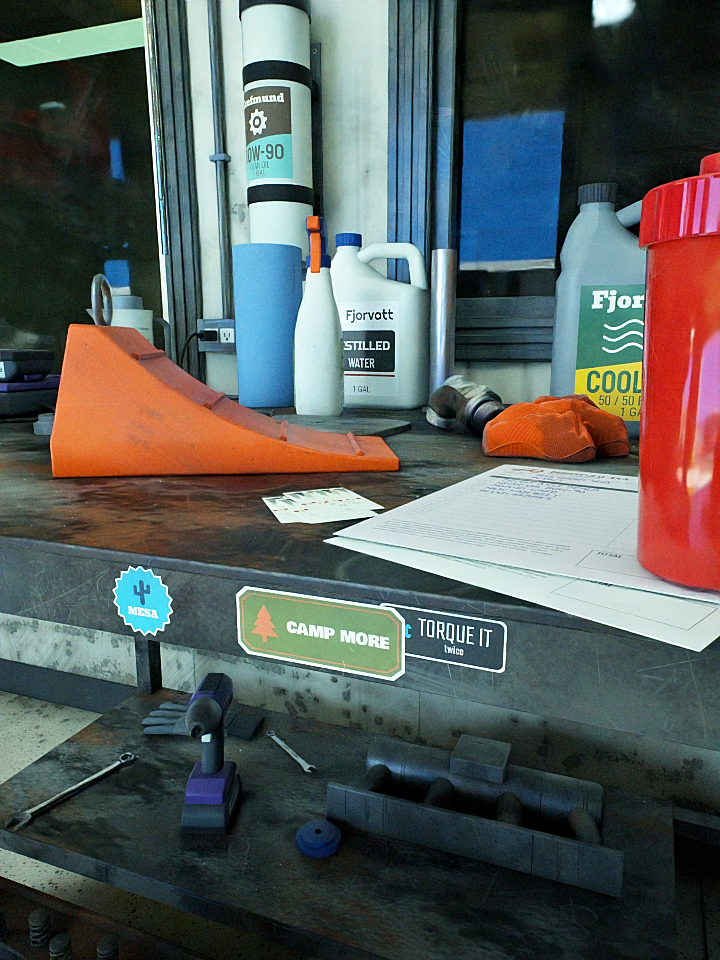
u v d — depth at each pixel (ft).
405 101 4.355
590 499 1.723
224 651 1.346
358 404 3.951
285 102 4.258
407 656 1.200
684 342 1.043
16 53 11.867
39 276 18.193
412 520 1.531
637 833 3.873
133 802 4.129
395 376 3.805
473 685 1.164
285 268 3.874
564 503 1.683
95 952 3.679
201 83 4.909
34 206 17.925
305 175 4.410
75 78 13.513
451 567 1.242
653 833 3.875
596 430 2.325
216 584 1.324
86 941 3.745
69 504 1.722
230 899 3.428
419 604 1.130
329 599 1.236
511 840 3.586
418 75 4.316
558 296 2.727
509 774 3.948
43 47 11.600
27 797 4.192
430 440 2.748
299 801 4.120
